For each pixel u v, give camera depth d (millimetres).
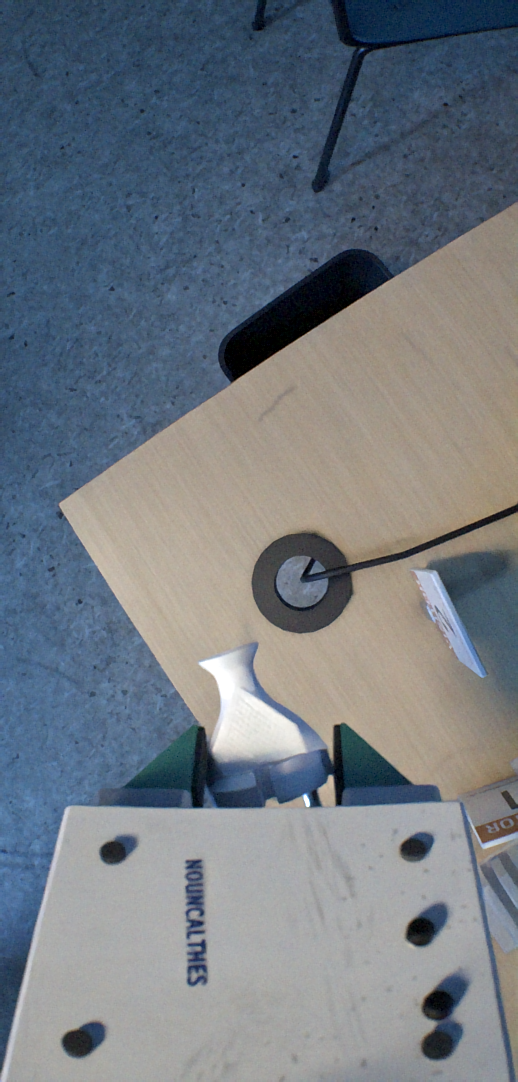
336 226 1440
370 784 206
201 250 1459
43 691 1468
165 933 151
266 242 1450
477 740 477
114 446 1465
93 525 498
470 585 479
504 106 1418
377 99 1438
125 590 495
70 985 139
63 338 1476
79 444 1470
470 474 481
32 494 1475
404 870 162
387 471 484
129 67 1479
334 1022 131
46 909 156
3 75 1501
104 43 1484
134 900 159
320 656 486
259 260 1450
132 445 1462
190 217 1462
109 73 1482
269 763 221
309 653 486
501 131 1418
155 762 218
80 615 1465
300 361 489
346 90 1117
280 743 221
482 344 481
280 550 486
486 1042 123
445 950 143
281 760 219
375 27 976
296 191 1447
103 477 498
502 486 479
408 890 158
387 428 485
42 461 1475
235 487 491
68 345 1475
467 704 478
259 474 490
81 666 1463
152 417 1460
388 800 196
